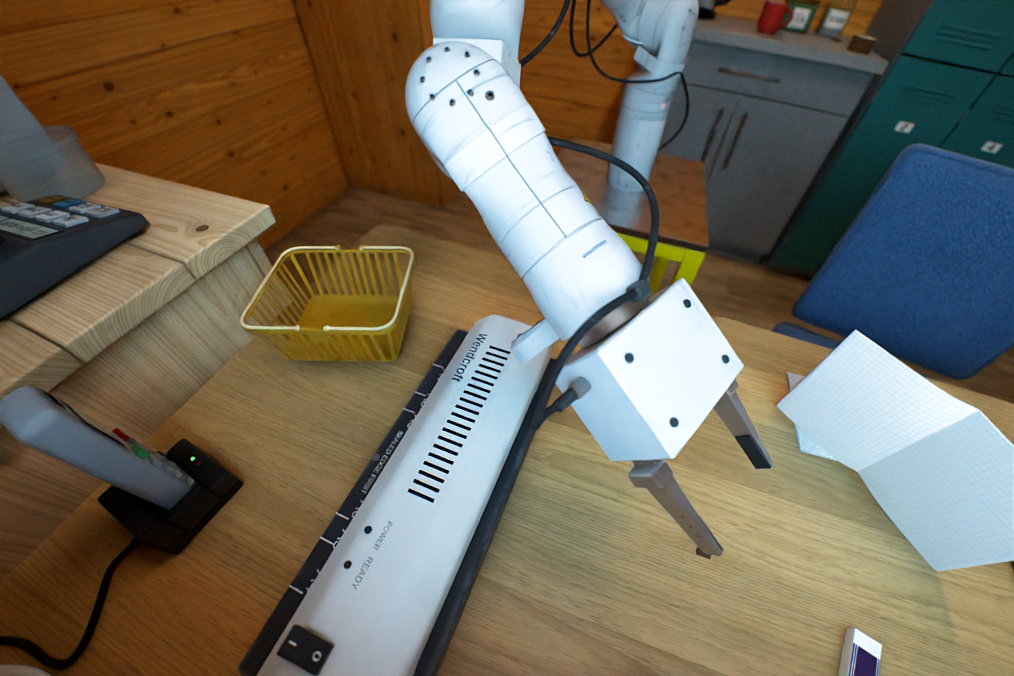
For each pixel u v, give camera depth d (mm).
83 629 265
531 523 341
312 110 1771
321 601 231
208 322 442
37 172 478
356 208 2025
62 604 274
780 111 1325
